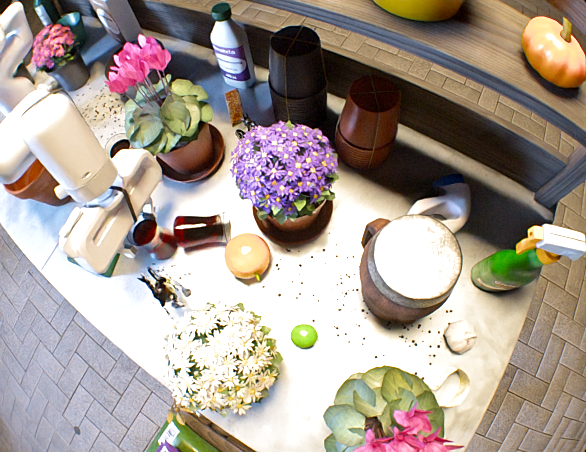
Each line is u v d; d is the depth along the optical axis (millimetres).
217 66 746
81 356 1356
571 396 1095
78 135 349
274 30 610
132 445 1201
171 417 382
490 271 462
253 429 475
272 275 561
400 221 399
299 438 466
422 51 292
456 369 449
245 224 598
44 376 1322
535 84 260
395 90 497
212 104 704
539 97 254
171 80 744
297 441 464
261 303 546
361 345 510
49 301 1459
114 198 434
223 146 634
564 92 256
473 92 1709
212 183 633
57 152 335
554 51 220
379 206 591
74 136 344
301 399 487
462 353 490
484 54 275
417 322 515
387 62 1821
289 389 494
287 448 461
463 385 459
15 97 532
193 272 573
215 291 558
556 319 1248
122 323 549
